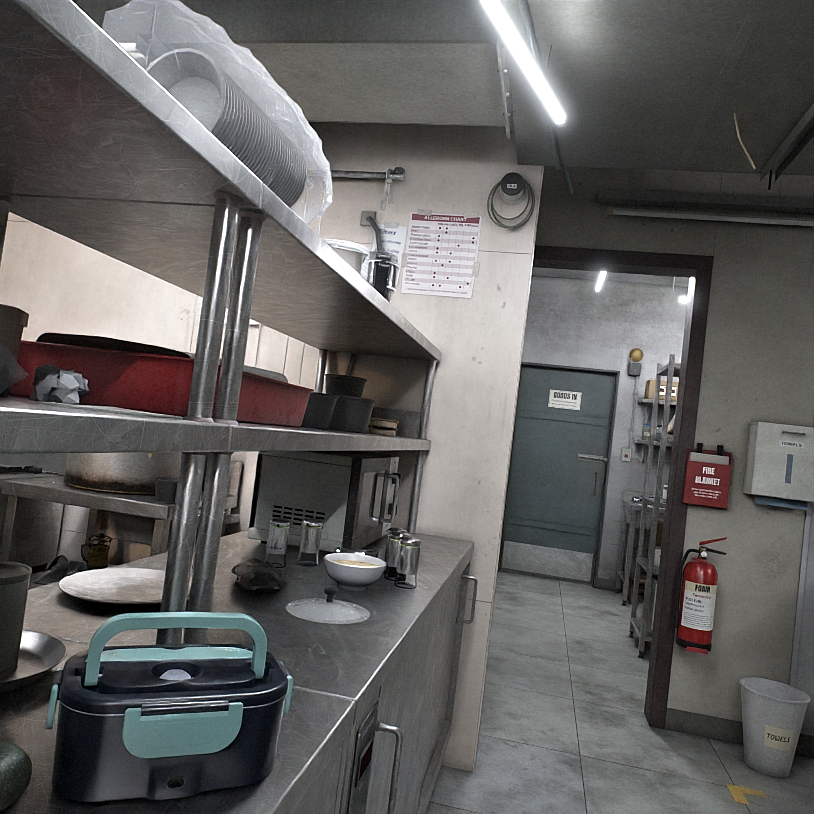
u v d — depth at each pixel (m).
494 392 2.555
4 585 0.845
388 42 1.781
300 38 1.835
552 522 6.394
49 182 0.934
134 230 1.143
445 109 2.104
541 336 6.454
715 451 3.137
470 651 2.508
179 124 0.723
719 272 3.190
